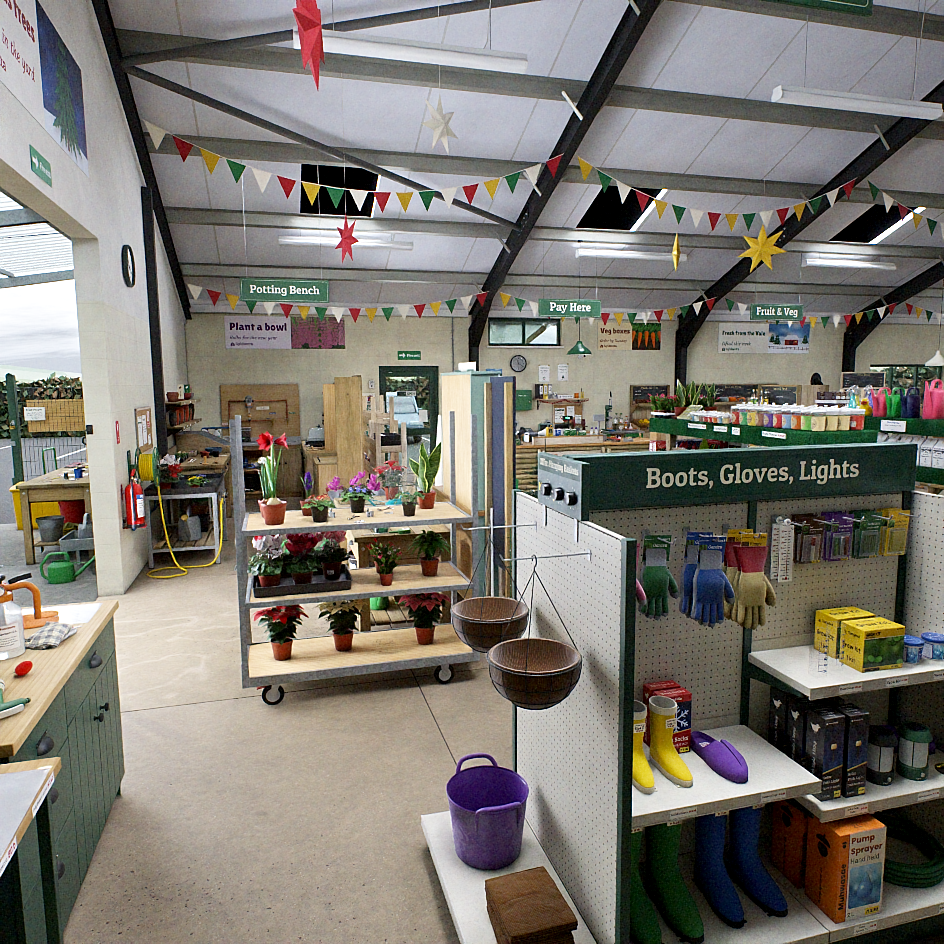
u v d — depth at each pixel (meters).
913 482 2.557
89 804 2.592
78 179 5.285
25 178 4.124
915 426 6.313
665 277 12.149
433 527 4.964
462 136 8.239
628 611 1.829
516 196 9.471
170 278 9.879
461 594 5.732
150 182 8.018
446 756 3.455
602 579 1.969
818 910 2.228
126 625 5.386
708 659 2.435
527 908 2.107
